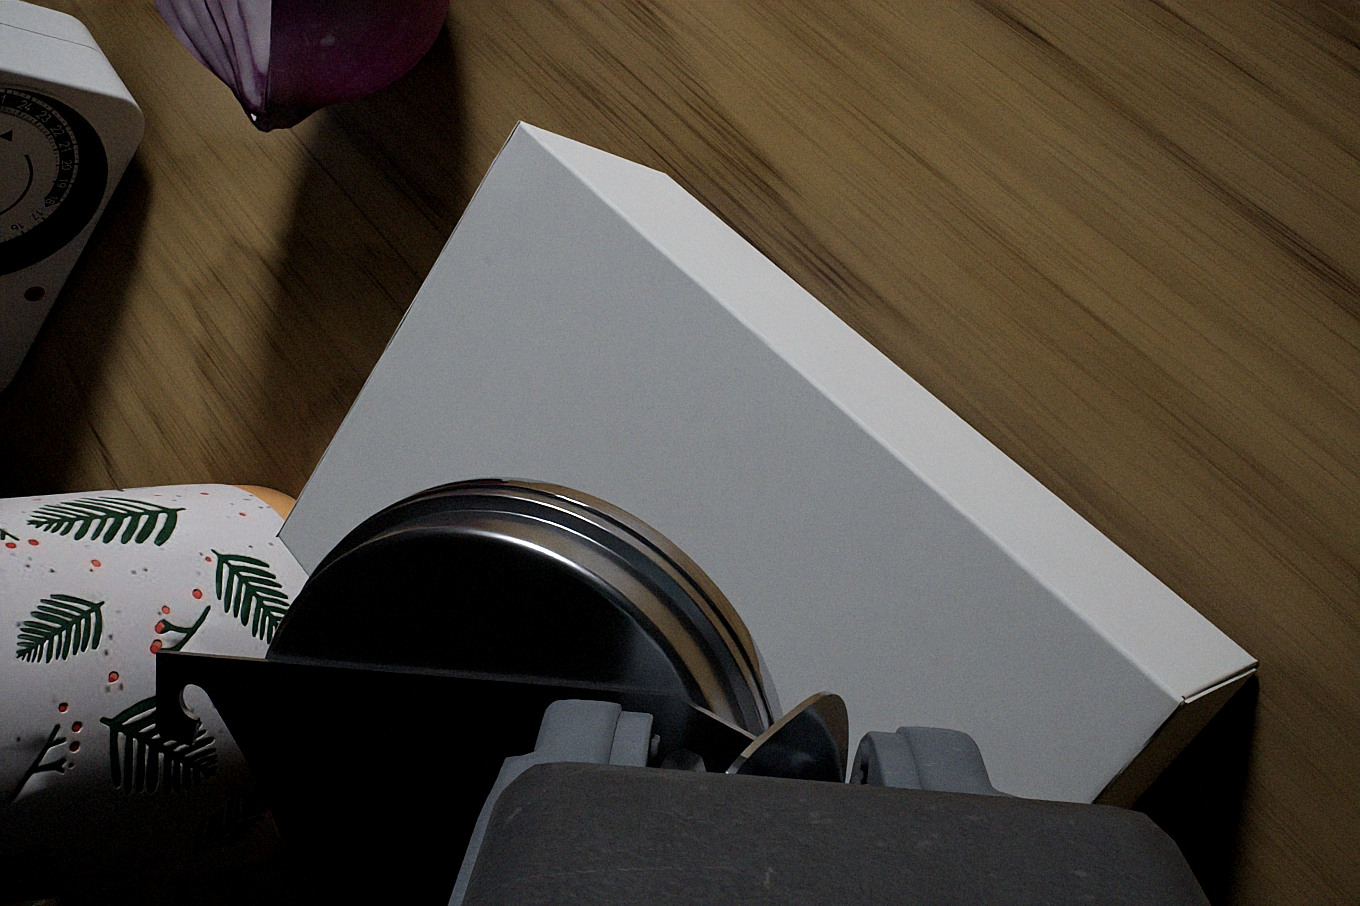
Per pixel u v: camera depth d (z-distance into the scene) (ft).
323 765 0.531
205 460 1.200
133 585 0.927
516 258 0.784
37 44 1.186
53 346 1.350
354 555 0.505
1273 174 0.702
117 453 1.276
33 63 1.157
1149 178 0.738
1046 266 0.768
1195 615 0.691
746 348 0.689
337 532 0.857
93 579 0.909
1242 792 0.691
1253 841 0.687
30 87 1.146
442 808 0.516
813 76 0.865
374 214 1.095
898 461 0.636
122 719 0.889
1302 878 0.673
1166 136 0.735
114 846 0.916
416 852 0.526
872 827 0.185
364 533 0.531
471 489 0.517
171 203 1.252
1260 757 0.687
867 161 0.838
